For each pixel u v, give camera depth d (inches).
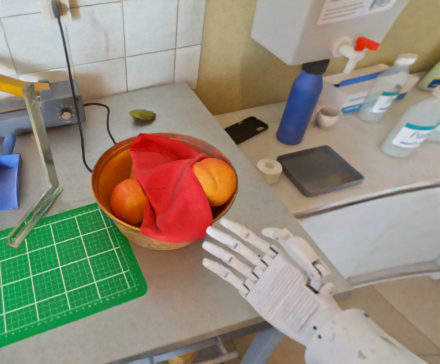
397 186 35.30
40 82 33.66
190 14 36.20
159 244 22.56
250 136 41.75
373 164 37.74
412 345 51.85
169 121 35.10
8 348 19.78
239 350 51.14
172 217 20.24
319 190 34.18
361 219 39.47
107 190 25.60
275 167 36.02
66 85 34.40
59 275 22.90
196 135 33.18
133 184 23.29
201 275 22.47
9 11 31.54
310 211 34.17
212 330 19.94
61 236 25.19
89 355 19.28
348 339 12.16
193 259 23.35
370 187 35.36
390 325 53.40
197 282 22.12
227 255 17.89
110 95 40.34
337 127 42.76
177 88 39.71
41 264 23.58
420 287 57.58
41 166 31.08
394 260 54.47
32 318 20.89
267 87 45.83
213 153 25.75
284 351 50.79
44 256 24.03
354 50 29.19
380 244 48.90
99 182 24.65
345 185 34.83
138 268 22.96
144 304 21.25
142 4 34.21
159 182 23.38
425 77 46.83
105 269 23.04
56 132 34.72
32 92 22.27
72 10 32.91
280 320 15.06
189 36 37.87
